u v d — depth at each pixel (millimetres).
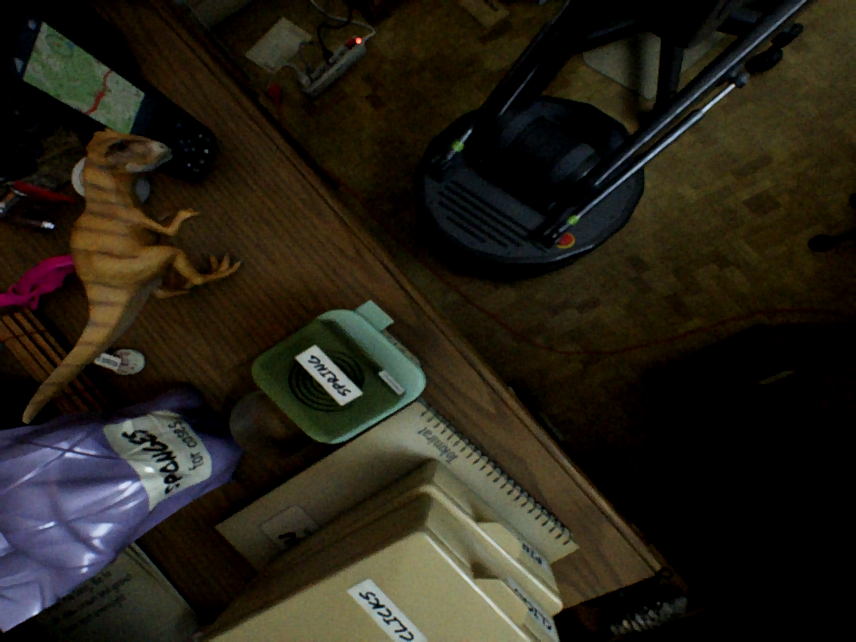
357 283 244
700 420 790
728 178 825
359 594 155
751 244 821
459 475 223
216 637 165
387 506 191
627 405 863
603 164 512
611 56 851
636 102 848
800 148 804
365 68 935
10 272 282
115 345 270
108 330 188
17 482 152
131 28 263
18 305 281
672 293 845
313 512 236
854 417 395
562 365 882
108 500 165
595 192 594
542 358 888
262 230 252
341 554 172
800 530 747
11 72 148
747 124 817
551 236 602
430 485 188
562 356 881
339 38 943
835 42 791
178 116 217
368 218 941
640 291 854
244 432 243
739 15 709
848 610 587
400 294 240
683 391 743
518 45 882
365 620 155
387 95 928
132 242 187
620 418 866
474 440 235
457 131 658
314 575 167
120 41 258
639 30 757
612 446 869
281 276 251
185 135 226
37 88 156
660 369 852
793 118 805
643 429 859
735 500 835
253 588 195
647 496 649
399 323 240
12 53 146
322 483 235
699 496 845
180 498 207
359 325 174
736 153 821
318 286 248
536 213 641
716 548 798
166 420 210
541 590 180
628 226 855
